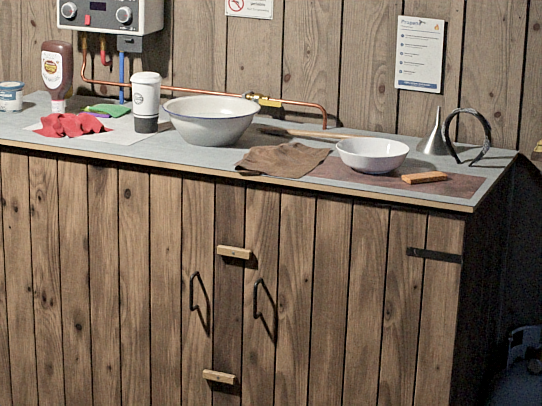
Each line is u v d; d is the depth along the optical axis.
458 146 3.566
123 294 3.512
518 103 3.506
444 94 3.592
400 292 3.183
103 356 3.602
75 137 3.523
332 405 3.354
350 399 3.327
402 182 3.190
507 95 3.513
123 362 3.580
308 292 3.285
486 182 3.220
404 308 3.192
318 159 3.344
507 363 3.507
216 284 3.385
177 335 3.481
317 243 3.234
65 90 3.681
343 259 3.219
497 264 3.594
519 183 3.579
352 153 3.357
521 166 3.563
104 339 3.583
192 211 3.350
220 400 3.487
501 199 3.501
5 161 3.543
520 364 3.546
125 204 3.425
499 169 3.346
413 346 3.212
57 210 3.520
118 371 3.596
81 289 3.564
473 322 3.361
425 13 3.545
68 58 3.639
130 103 3.953
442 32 3.530
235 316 3.390
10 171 3.545
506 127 3.539
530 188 3.571
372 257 3.186
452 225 3.078
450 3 3.508
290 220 3.246
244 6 3.742
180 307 3.452
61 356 3.663
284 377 3.386
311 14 3.679
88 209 3.486
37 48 4.076
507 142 3.551
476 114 3.302
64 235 3.534
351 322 3.261
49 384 3.712
